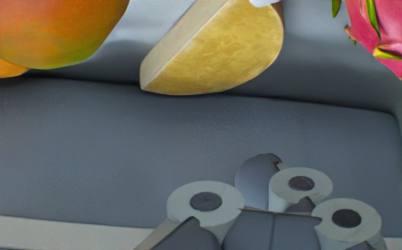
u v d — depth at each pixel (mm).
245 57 410
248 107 492
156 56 432
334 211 165
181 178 446
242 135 477
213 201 169
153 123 465
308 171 235
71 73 468
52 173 424
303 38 436
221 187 176
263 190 233
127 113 464
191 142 464
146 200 430
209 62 414
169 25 421
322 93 503
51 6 260
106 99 467
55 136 440
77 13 272
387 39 332
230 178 455
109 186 429
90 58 452
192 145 462
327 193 221
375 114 520
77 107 457
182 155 456
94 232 405
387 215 468
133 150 449
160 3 399
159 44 433
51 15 265
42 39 280
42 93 457
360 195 472
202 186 177
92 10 277
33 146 432
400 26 323
